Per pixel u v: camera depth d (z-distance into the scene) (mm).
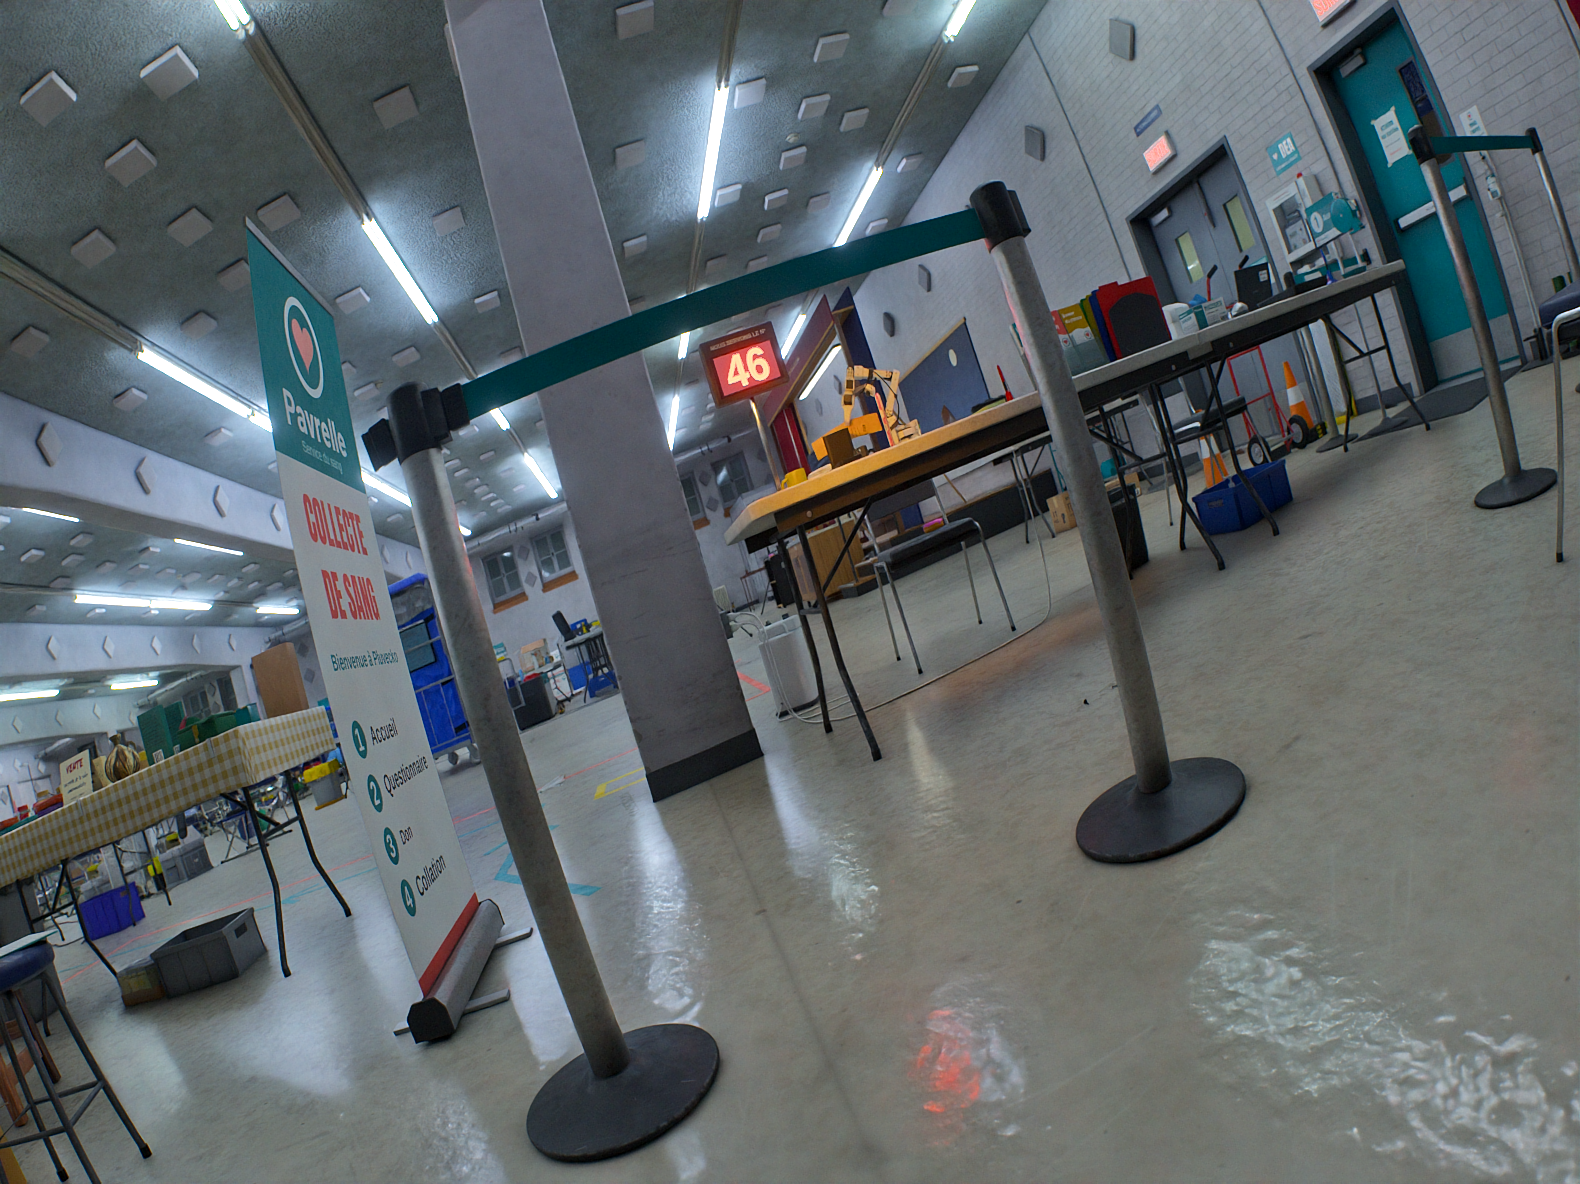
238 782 2119
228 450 8385
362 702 1605
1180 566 2837
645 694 2928
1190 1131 537
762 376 2465
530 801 1024
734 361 2451
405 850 1597
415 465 1017
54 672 9764
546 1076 1148
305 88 4036
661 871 2051
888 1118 779
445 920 1699
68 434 5538
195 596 13267
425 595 7358
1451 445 2198
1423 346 3666
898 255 1144
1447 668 945
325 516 1656
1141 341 2486
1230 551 2640
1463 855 580
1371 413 4102
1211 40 4475
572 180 2985
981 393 10329
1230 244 5386
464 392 1059
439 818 1905
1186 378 6289
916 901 1294
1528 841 503
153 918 4501
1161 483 6047
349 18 3701
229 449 8376
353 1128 1100
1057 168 7076
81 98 2863
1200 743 1309
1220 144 4837
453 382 10113
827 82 6680
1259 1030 597
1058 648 2558
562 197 2977
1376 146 3549
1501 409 1352
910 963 1101
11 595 7970
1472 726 762
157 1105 1289
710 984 1298
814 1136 798
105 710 16753
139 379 5849
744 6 5217
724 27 5269
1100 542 1136
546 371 1074
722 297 1108
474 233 6856
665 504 2969
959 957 1055
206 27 3094
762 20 5460
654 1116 919
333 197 5264
